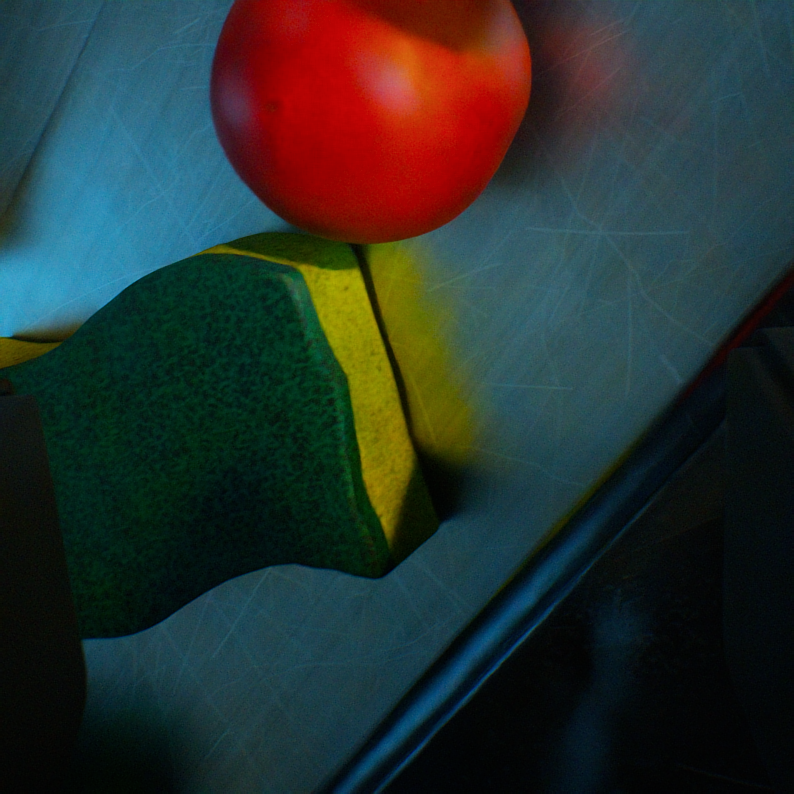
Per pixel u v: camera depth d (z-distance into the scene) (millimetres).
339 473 248
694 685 167
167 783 324
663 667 169
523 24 241
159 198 291
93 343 276
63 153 302
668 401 174
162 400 267
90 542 285
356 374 253
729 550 103
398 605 280
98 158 297
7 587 90
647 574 167
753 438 93
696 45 227
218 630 306
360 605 284
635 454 173
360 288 264
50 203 307
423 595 276
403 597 278
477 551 267
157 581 277
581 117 239
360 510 248
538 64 241
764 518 92
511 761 183
